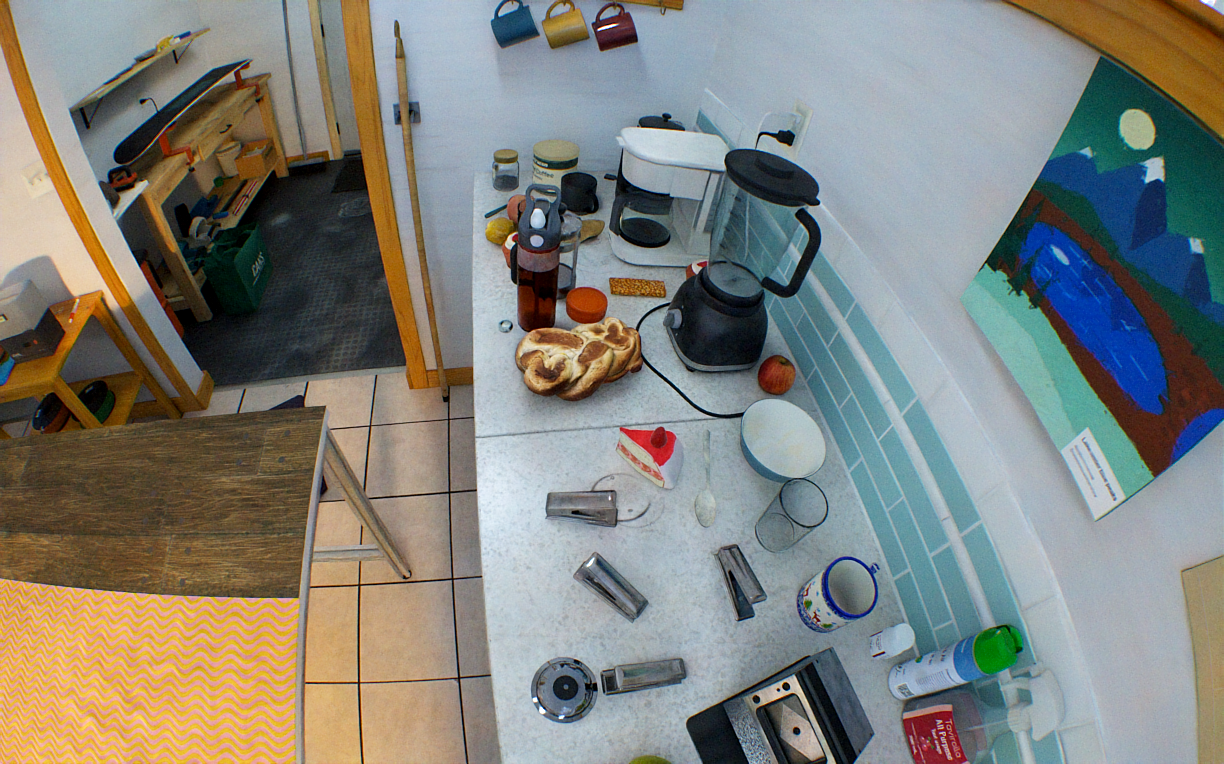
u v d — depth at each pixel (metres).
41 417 1.213
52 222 0.906
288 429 0.803
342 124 2.898
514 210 1.045
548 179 1.161
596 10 0.935
